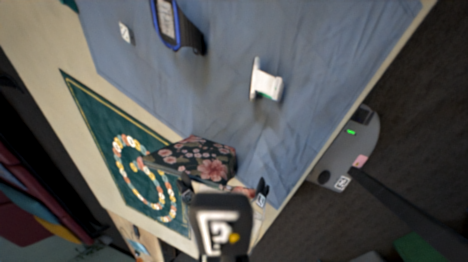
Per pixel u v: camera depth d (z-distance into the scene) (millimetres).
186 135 314
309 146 264
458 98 519
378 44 171
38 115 1102
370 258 1101
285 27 181
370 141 577
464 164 635
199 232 86
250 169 328
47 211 1414
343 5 160
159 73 250
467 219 783
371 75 188
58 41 258
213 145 286
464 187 691
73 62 275
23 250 1717
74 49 260
